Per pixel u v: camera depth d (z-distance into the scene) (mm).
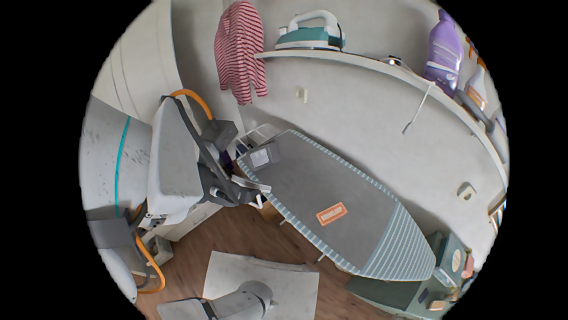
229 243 979
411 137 320
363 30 221
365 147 500
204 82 883
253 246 984
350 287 626
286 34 286
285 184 450
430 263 182
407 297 166
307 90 555
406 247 262
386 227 324
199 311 59
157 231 607
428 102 215
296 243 1017
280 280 358
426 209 355
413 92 240
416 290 157
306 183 453
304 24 325
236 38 386
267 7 324
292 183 453
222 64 699
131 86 177
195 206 888
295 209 388
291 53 268
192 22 377
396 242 283
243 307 147
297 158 535
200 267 756
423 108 239
